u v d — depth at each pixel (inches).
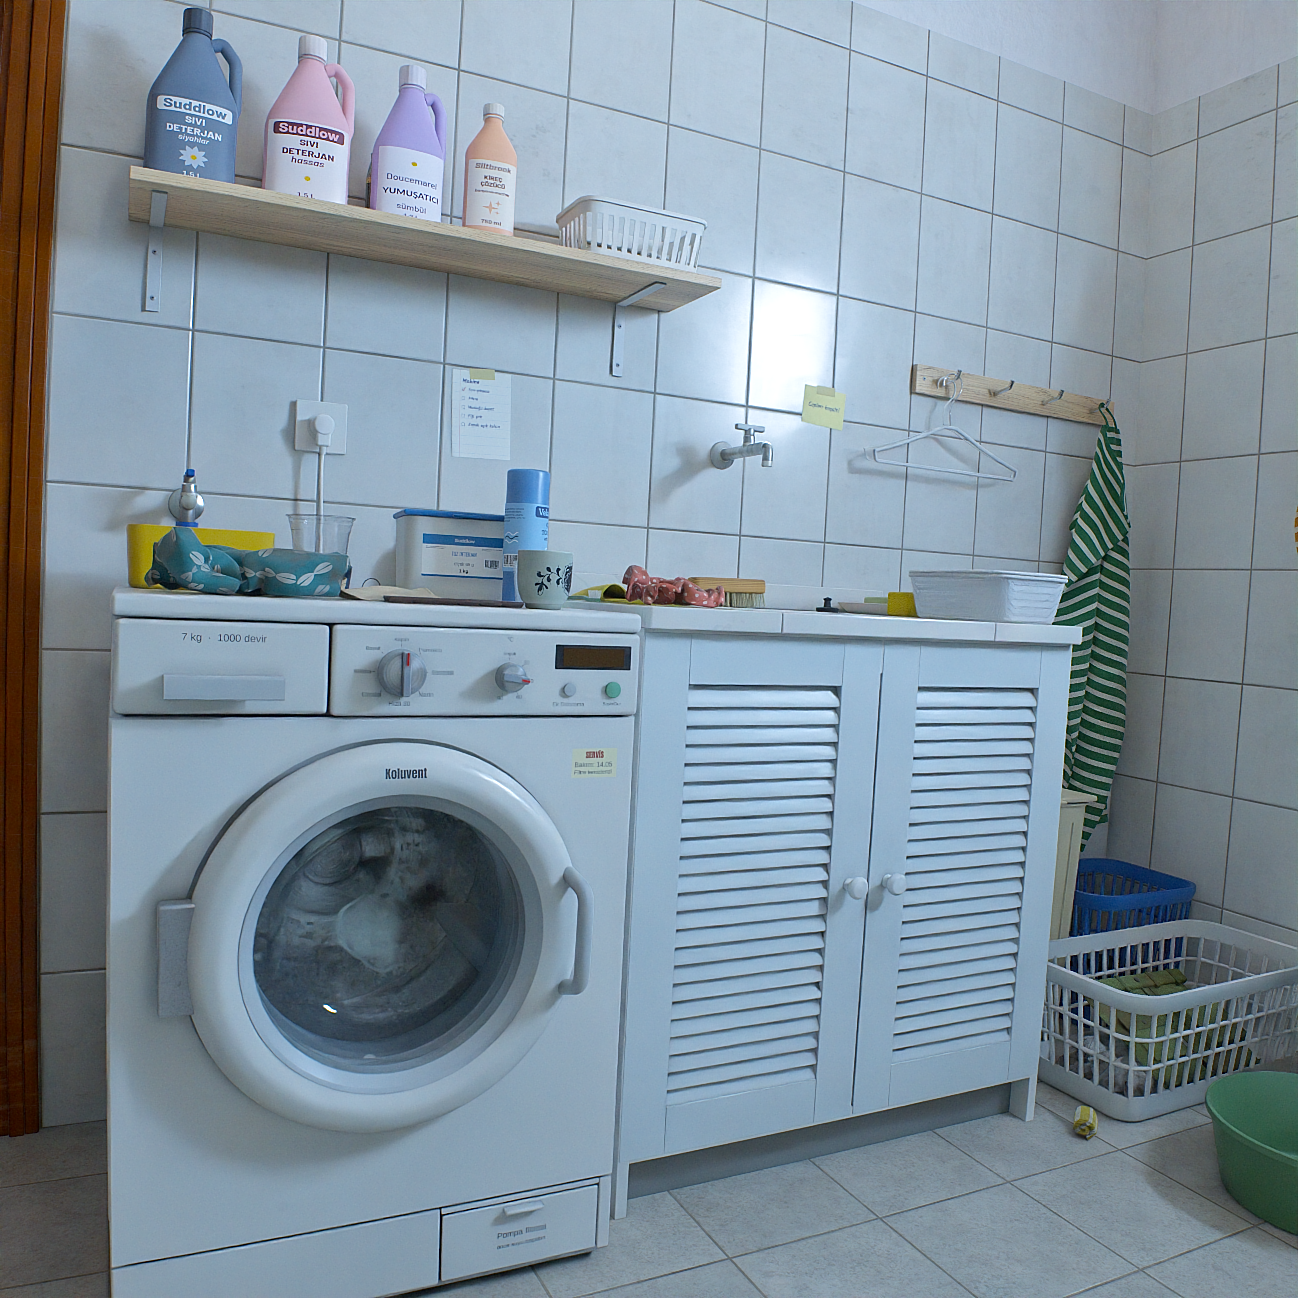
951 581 71.29
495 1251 52.25
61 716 63.47
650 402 79.11
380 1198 49.42
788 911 62.65
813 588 85.91
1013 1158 67.57
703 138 79.42
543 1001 50.33
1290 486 87.93
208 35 60.06
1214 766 93.89
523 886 50.34
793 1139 65.91
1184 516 97.10
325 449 67.97
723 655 59.27
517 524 59.17
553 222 74.79
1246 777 91.08
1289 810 87.49
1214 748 93.93
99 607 63.97
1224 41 93.22
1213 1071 78.64
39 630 62.61
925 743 66.60
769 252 82.63
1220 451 93.85
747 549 83.68
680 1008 60.01
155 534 55.64
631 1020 58.39
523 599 52.63
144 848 43.89
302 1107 45.70
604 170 76.17
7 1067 62.75
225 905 43.71
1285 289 88.34
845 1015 64.91
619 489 78.53
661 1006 59.16
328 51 67.26
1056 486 97.72
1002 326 93.53
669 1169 62.09
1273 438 89.33
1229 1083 68.77
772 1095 62.97
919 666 65.44
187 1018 45.10
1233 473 92.69
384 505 71.12
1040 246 94.88
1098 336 98.81
